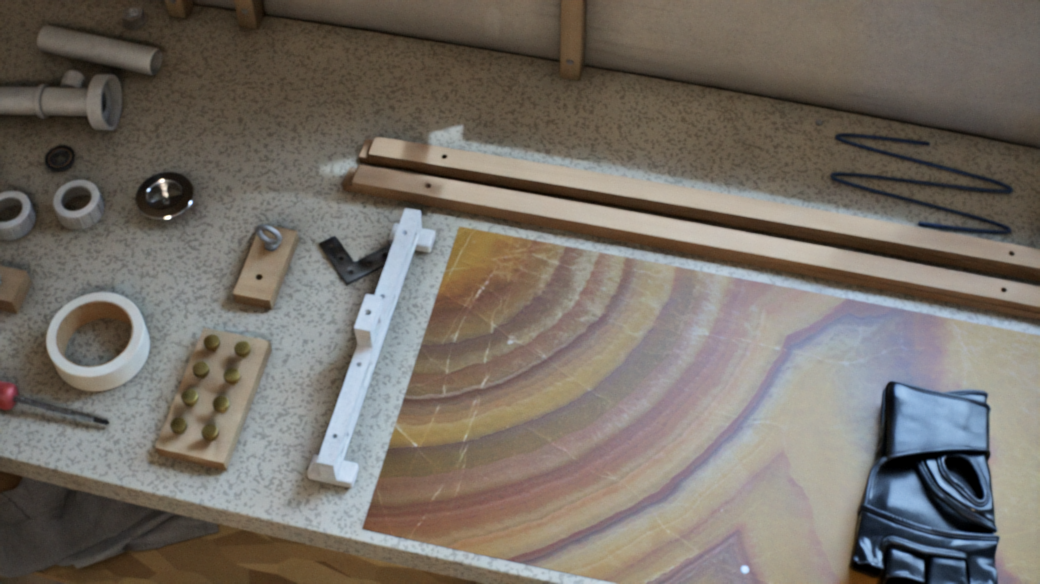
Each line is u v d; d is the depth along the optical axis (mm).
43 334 1523
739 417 1452
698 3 1601
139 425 1462
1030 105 1597
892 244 1544
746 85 1687
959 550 1327
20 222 1577
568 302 1531
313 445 1446
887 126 1653
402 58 1722
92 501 2015
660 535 1385
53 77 1722
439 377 1485
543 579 1365
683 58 1676
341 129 1665
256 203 1610
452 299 1536
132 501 1451
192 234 1589
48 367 1501
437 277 1552
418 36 1752
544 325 1516
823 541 1377
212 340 1477
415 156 1615
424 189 1590
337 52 1730
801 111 1667
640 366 1487
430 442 1445
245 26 1753
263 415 1466
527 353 1498
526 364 1491
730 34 1627
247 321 1527
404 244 1525
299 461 1437
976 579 1318
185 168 1640
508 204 1577
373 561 1972
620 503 1405
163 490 1422
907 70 1603
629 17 1644
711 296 1531
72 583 1967
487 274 1552
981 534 1336
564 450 1437
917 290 1519
